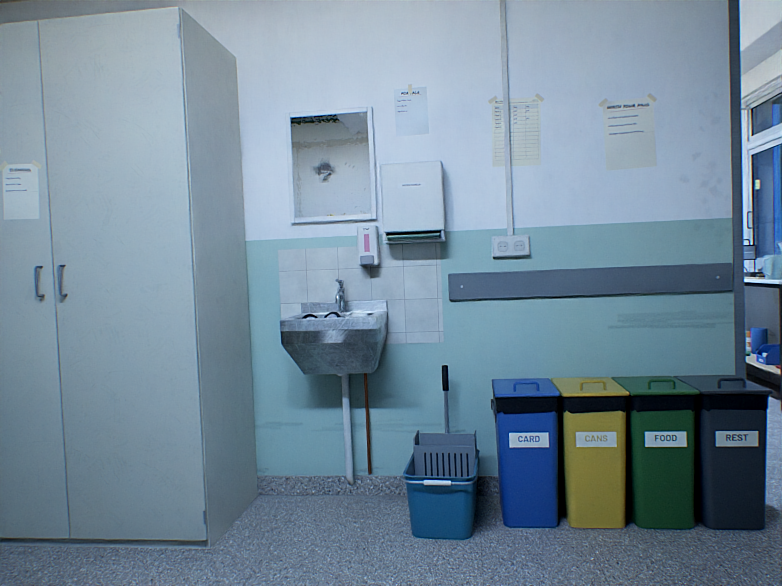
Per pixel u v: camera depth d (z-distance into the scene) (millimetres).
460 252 2810
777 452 3277
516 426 2449
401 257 2840
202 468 2370
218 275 2580
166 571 2232
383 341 2773
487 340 2813
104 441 2414
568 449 2438
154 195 2345
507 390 2506
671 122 2677
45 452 2446
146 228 2355
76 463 2432
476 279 2787
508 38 2744
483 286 2785
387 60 2812
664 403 2373
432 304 2832
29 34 2378
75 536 2447
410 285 2841
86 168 2374
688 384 2492
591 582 2037
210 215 2520
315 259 2889
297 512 2728
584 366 2766
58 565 2313
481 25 2755
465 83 2775
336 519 2634
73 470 2435
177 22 2305
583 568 2131
